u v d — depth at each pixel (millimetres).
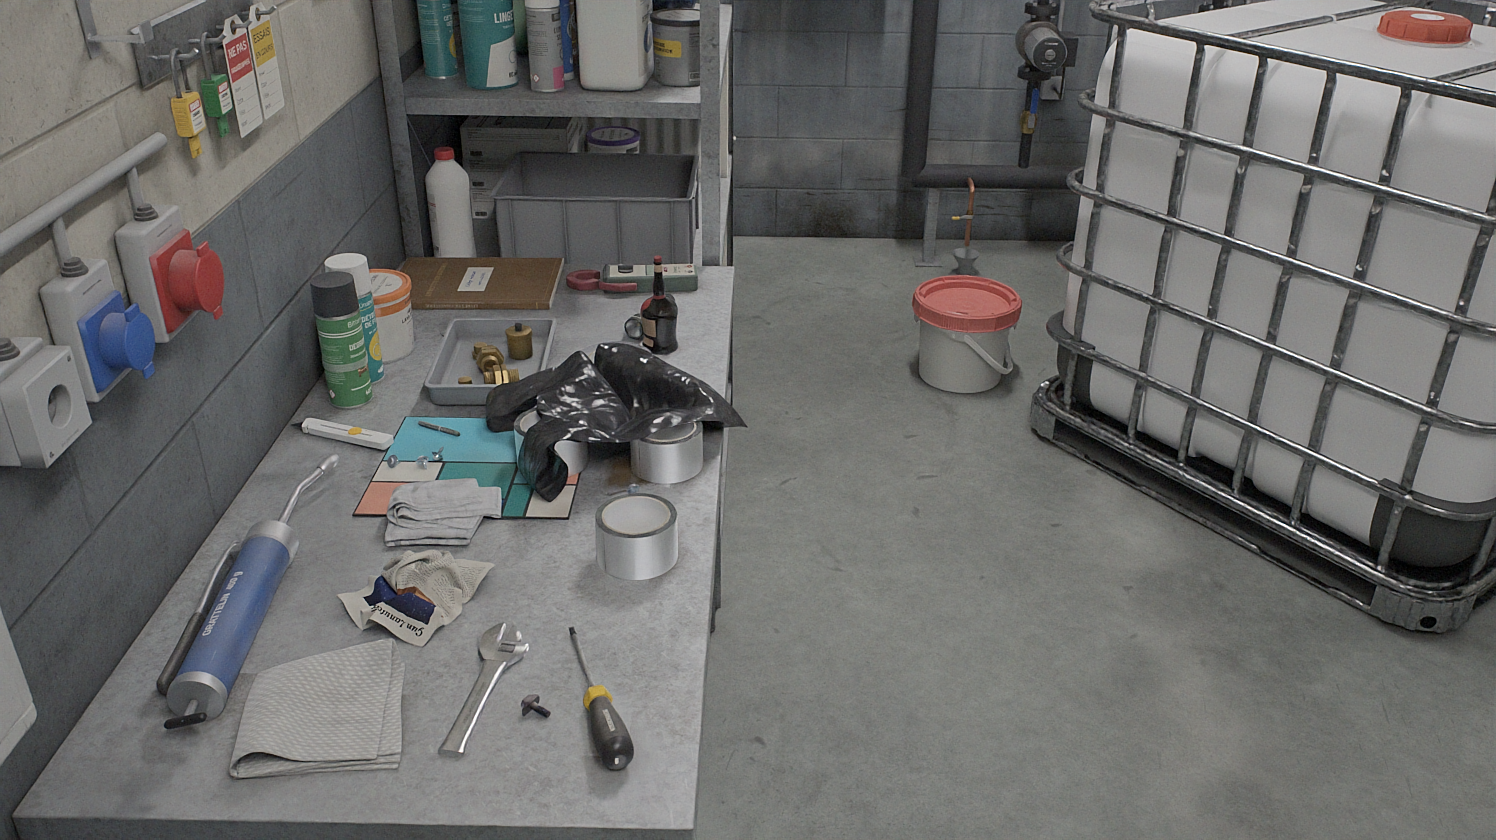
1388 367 2639
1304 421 2840
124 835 1175
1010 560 2994
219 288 1425
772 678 2609
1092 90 3165
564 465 1642
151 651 1374
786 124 4683
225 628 1325
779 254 4735
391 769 1222
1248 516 3001
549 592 1477
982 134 4692
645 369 1829
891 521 3136
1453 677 2639
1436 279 2504
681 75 2350
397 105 2270
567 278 2262
